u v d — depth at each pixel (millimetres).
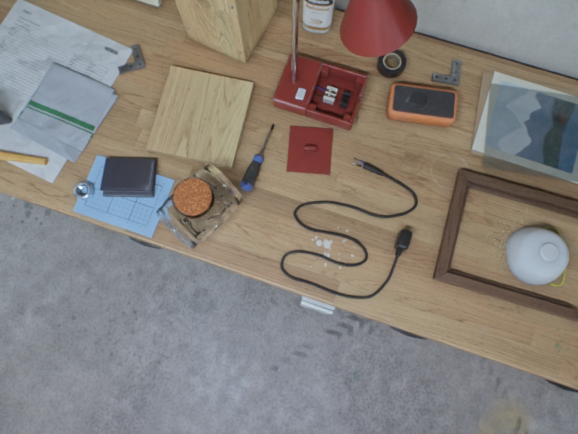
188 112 1000
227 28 936
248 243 959
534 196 955
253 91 1029
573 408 1715
